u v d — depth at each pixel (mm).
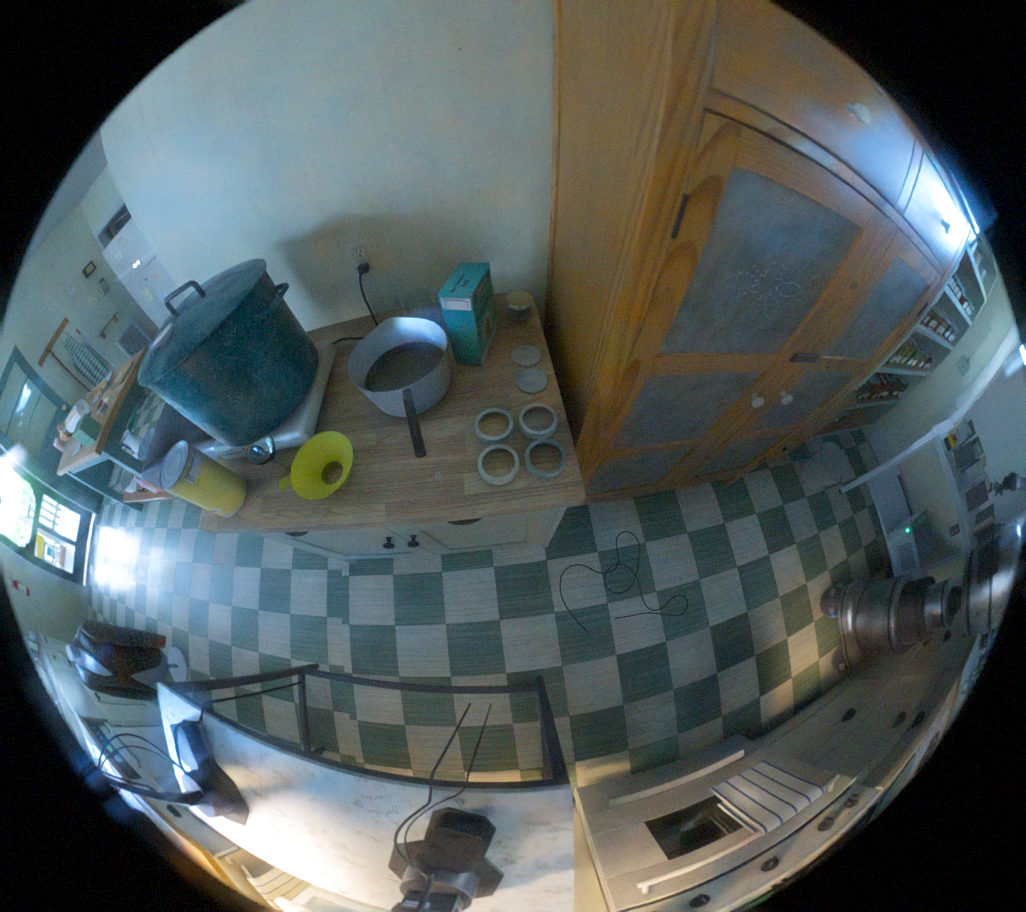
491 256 687
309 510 517
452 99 337
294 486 473
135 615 980
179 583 1152
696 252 281
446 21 175
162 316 1681
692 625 1063
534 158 470
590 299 469
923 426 863
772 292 333
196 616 1070
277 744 323
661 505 1332
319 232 535
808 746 441
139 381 287
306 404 561
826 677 785
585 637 1087
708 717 848
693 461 929
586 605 1149
